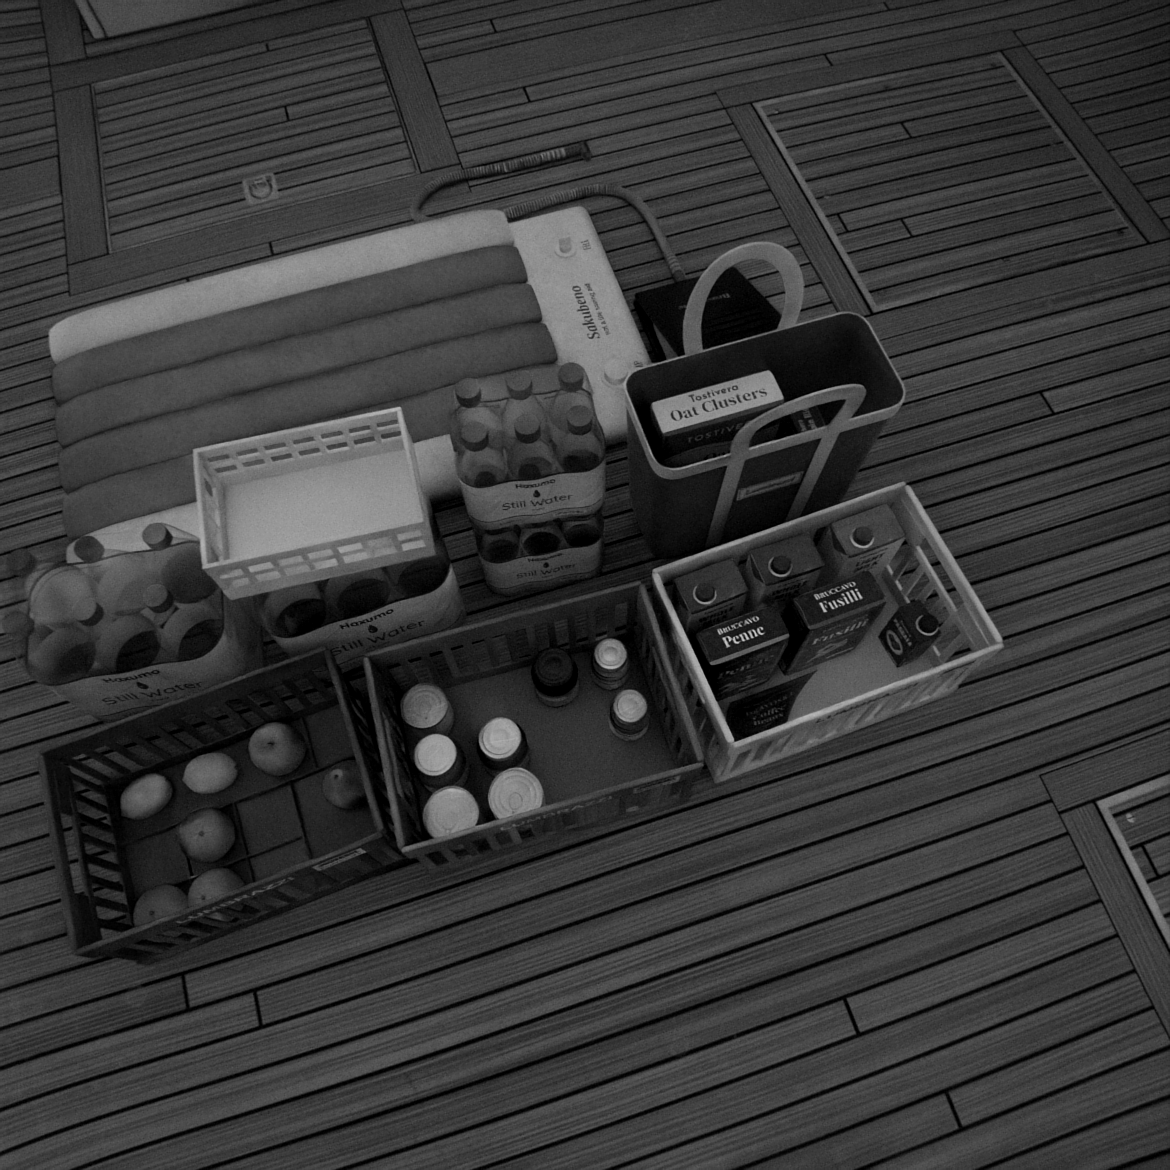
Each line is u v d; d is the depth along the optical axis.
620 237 1.819
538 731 1.411
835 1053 1.236
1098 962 1.274
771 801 1.372
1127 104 1.960
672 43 2.051
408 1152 1.195
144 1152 1.196
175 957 1.296
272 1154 1.195
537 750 1.400
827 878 1.327
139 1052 1.246
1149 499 1.567
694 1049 1.241
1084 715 1.417
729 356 1.335
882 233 1.813
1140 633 1.470
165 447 1.540
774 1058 1.235
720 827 1.358
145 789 1.328
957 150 1.905
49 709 1.446
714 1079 1.226
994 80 1.994
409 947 1.298
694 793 1.378
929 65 2.016
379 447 1.234
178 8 2.093
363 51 2.059
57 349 1.642
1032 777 1.380
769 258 1.224
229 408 1.560
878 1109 1.207
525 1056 1.241
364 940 1.303
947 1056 1.231
